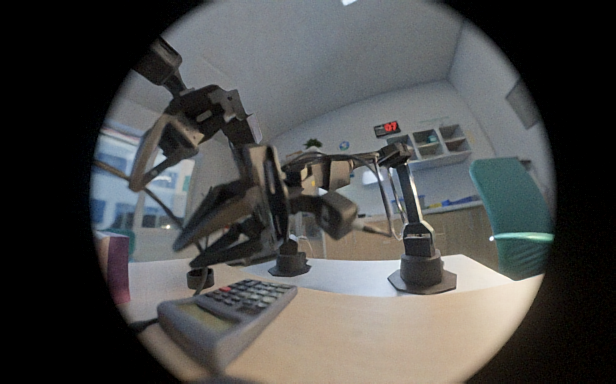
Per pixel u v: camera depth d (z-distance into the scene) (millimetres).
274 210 163
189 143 104
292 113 2149
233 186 114
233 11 568
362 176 1635
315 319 107
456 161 1152
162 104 1215
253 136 224
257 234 138
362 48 1101
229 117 113
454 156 1042
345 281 406
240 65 1148
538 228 244
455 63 985
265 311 98
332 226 137
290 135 2514
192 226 84
